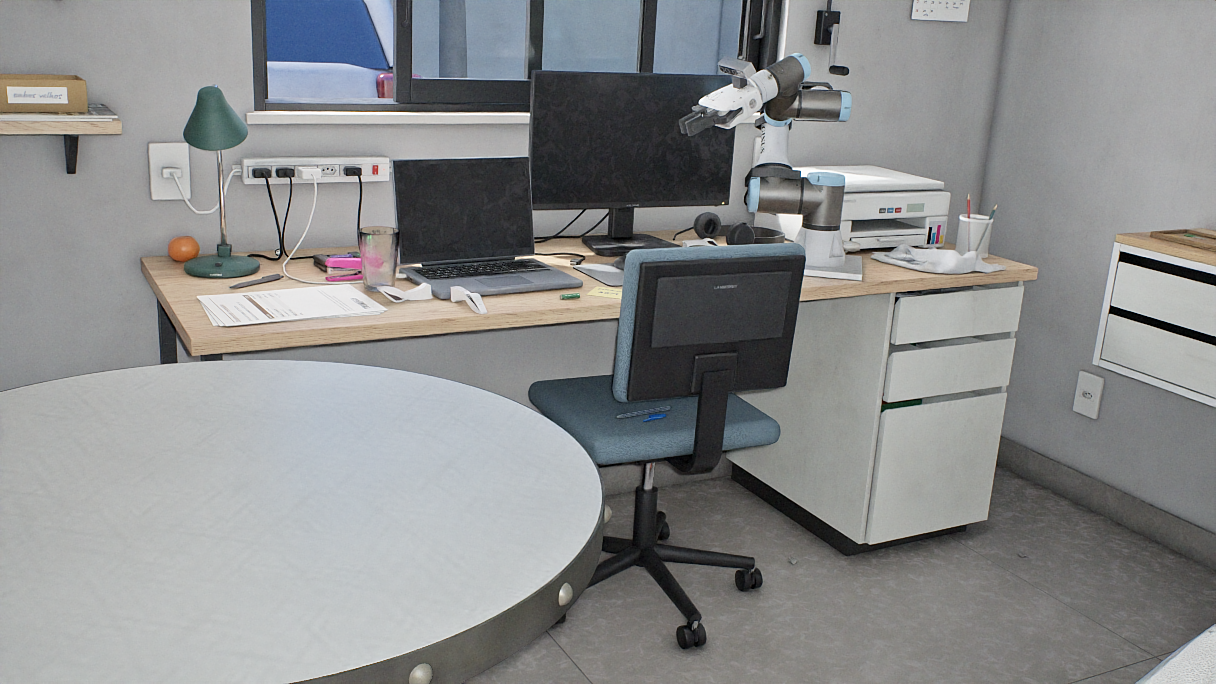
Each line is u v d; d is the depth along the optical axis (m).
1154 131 3.074
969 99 3.491
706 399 2.344
